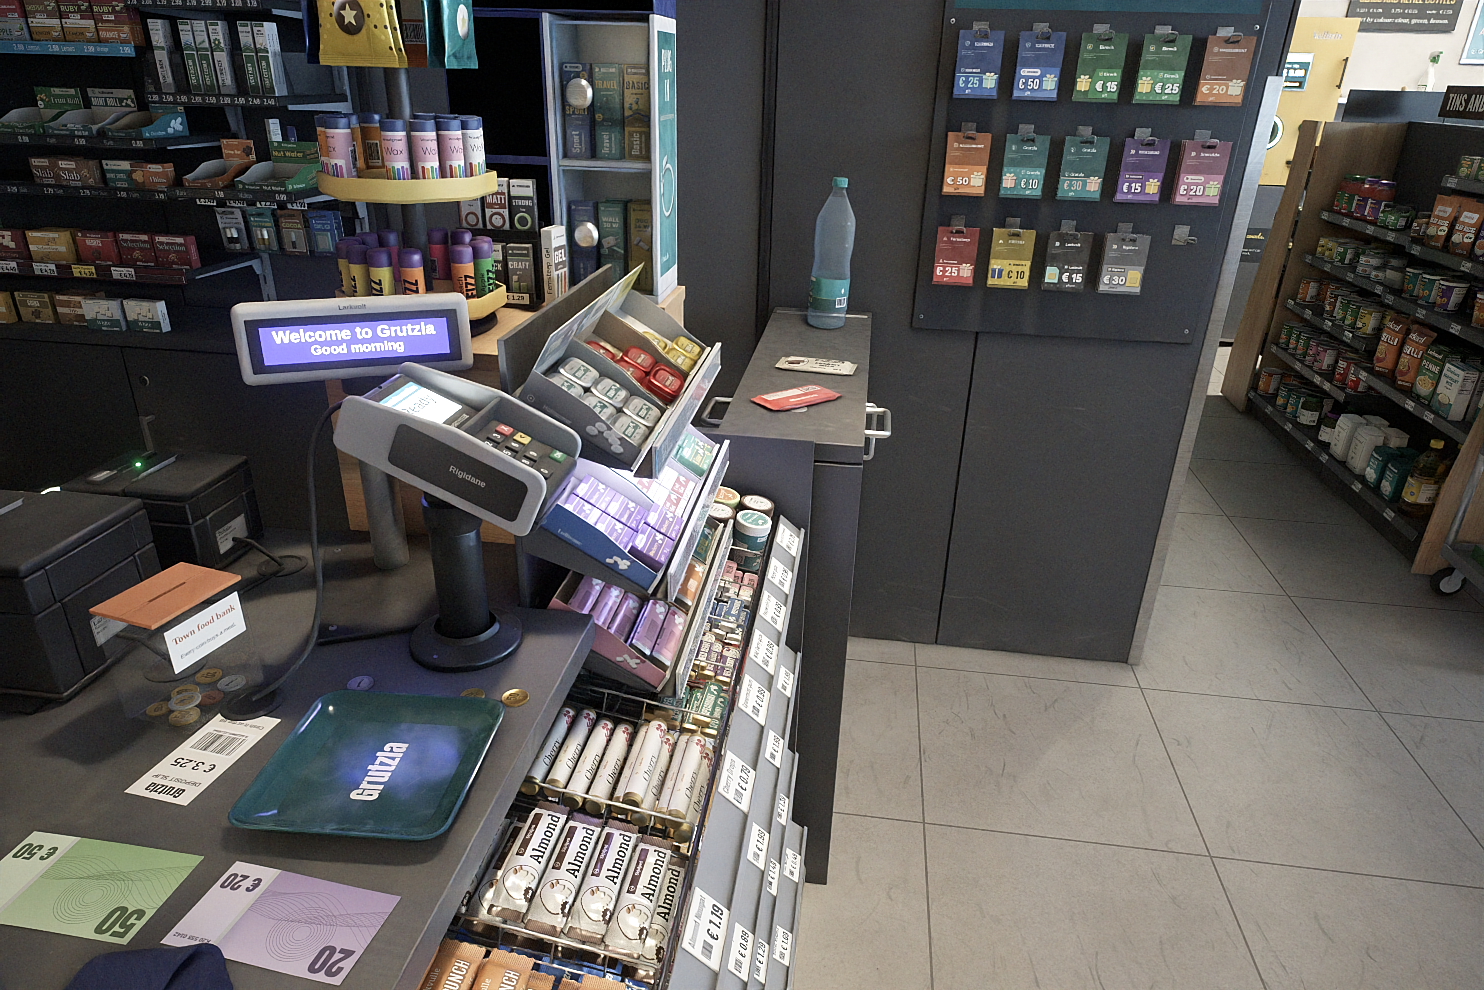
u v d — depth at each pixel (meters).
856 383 1.764
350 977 0.596
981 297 2.230
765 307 2.329
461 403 0.882
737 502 1.449
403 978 0.602
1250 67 1.958
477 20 1.149
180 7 1.923
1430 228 3.358
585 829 0.858
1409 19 5.551
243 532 1.086
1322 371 3.992
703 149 2.208
